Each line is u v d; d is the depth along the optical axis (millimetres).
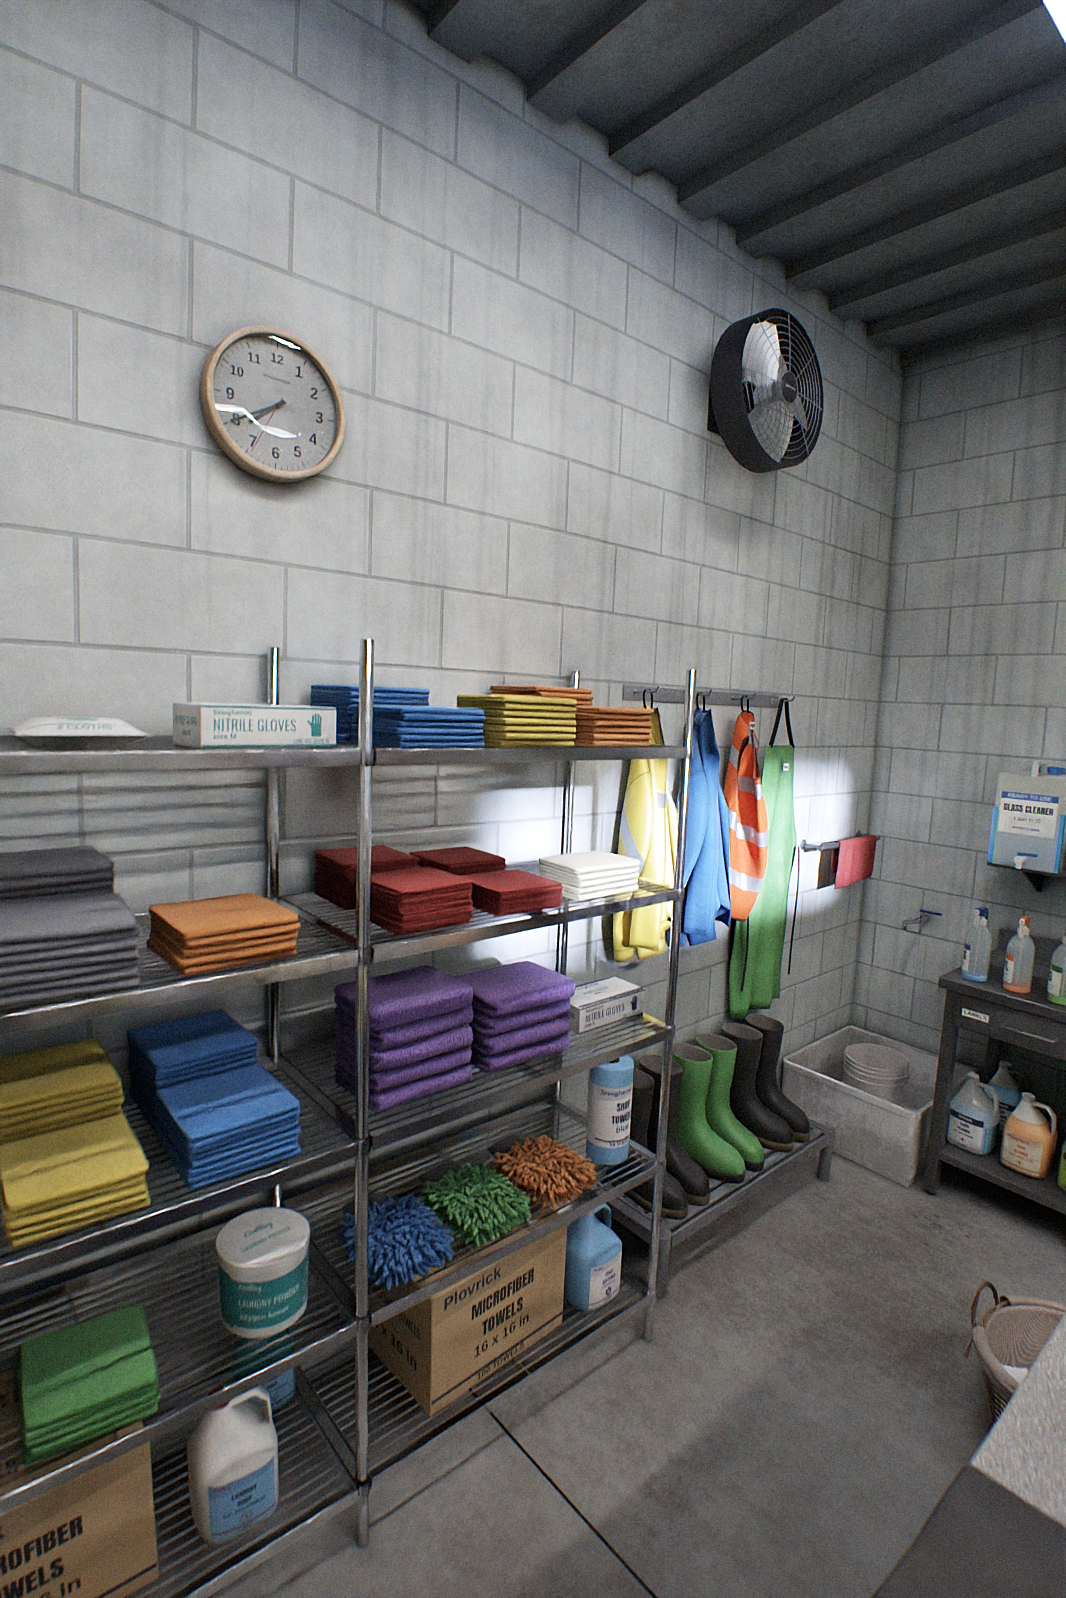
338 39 1606
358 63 1641
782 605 2913
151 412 1470
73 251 1352
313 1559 1514
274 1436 1465
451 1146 2165
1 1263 1459
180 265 1469
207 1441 1400
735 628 2740
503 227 1932
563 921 1710
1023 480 3005
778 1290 2332
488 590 2033
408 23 1702
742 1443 1816
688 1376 2009
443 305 1850
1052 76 1798
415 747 1443
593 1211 2064
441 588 1940
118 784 1510
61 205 1330
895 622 3427
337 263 1669
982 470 3118
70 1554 1219
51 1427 1153
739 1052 2817
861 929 3615
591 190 2101
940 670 3289
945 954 3325
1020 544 3027
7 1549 1154
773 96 1933
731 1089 2861
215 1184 1282
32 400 1342
